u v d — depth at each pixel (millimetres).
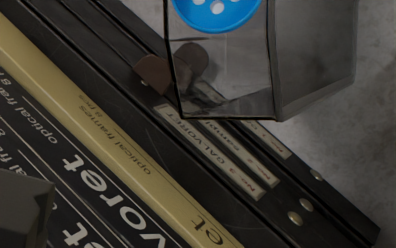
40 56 384
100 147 345
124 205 320
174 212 338
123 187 333
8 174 93
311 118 452
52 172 303
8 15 401
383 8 414
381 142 433
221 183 358
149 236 311
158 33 494
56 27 387
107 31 435
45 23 391
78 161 327
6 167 285
